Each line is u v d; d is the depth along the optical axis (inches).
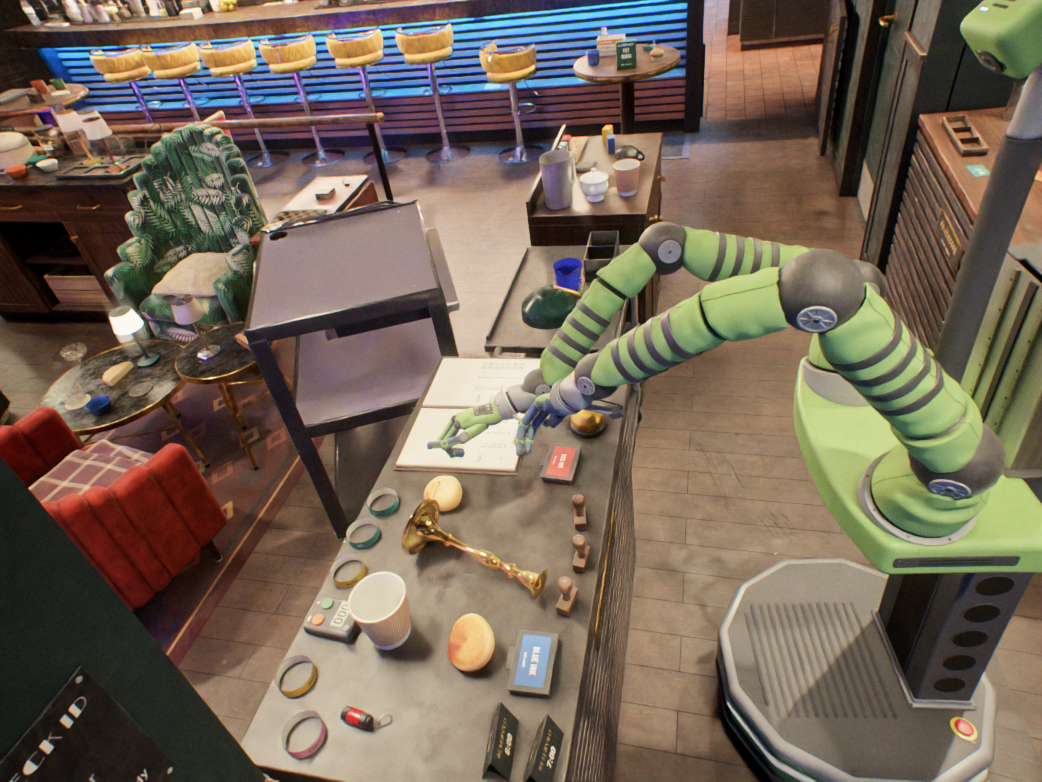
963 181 93.20
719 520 99.64
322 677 49.06
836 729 66.56
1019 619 83.60
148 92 258.75
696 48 202.06
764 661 72.35
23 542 22.63
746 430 112.98
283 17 223.22
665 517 101.20
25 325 173.05
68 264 170.64
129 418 108.89
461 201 199.89
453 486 58.92
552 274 95.10
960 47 106.44
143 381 116.11
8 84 332.21
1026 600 85.30
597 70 138.11
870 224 136.90
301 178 229.87
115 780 26.69
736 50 277.09
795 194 175.28
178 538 92.72
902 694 68.35
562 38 214.73
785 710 68.38
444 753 43.93
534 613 50.69
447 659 48.81
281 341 152.37
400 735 45.17
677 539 97.96
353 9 218.58
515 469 61.97
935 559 45.46
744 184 183.66
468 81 229.98
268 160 244.18
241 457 123.78
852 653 71.91
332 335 81.58
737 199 177.53
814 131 204.38
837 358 35.17
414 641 50.24
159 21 243.26
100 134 137.27
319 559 103.60
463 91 225.05
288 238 94.67
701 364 127.67
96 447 102.68
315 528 108.49
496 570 54.02
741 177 187.20
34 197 146.77
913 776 63.08
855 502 48.28
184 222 144.94
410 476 63.33
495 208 193.23
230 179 129.80
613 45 143.38
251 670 90.91
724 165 194.68
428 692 47.15
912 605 65.52
